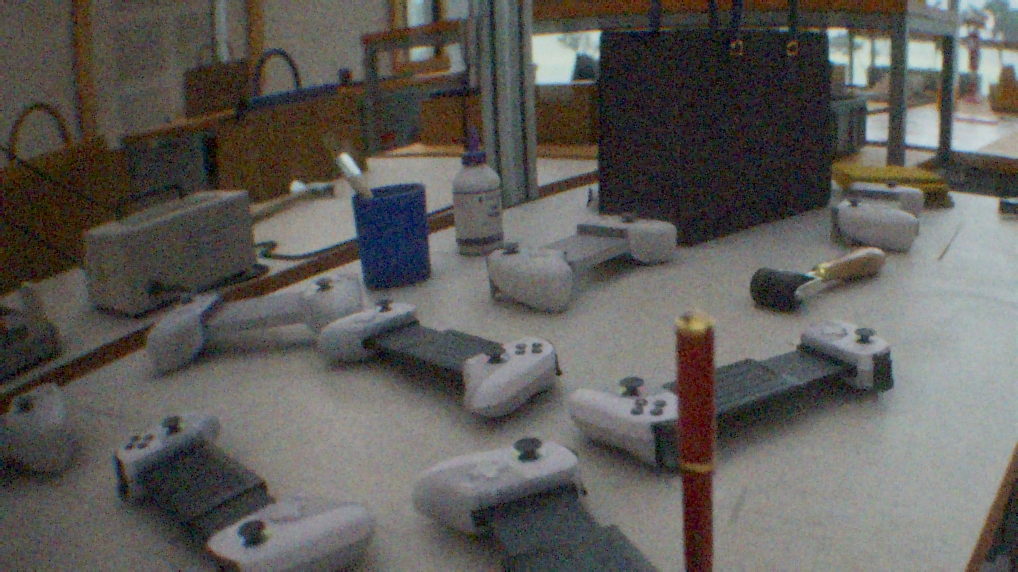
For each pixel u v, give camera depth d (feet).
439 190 4.564
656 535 1.425
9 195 3.219
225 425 1.811
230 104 10.858
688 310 2.483
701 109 3.011
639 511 1.493
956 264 3.001
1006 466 1.634
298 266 3.190
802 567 1.342
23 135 13.891
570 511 1.352
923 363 2.118
